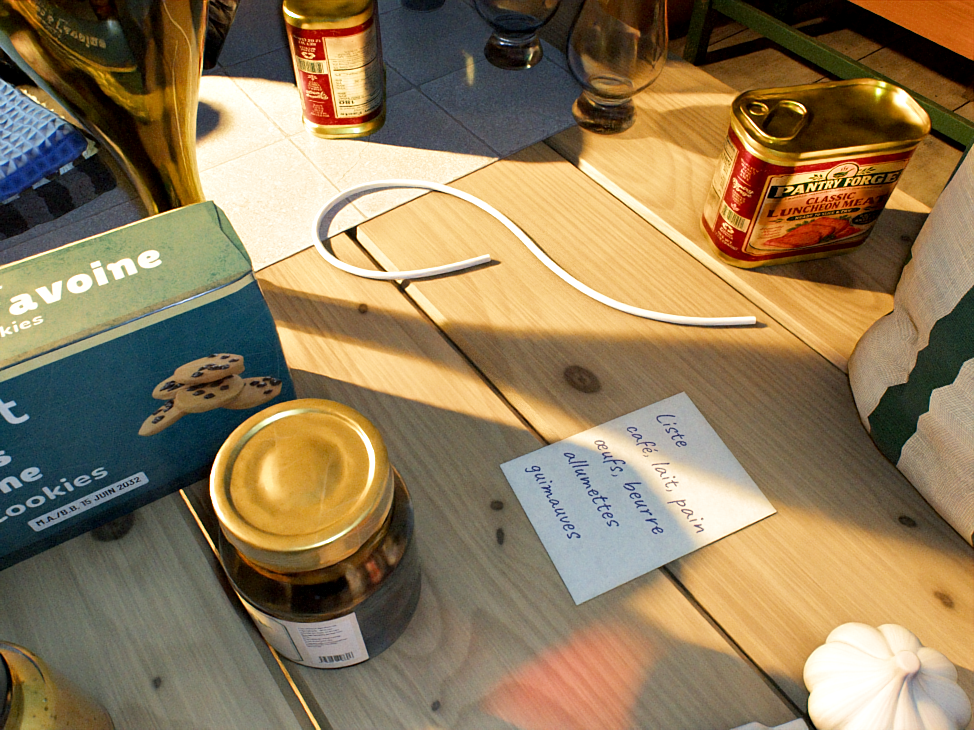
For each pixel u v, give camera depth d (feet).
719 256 1.487
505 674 1.009
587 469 1.199
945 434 1.046
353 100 1.650
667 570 1.121
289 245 1.501
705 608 1.082
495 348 1.351
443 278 1.455
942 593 1.086
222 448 0.836
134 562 1.097
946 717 0.880
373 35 1.588
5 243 1.493
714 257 1.501
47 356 0.876
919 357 1.072
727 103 1.826
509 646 1.031
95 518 1.109
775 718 0.980
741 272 1.476
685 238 1.535
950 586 1.092
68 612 1.051
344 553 0.801
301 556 0.773
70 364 0.900
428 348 1.348
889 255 1.511
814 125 1.327
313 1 1.542
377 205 1.577
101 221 1.536
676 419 1.260
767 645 1.037
